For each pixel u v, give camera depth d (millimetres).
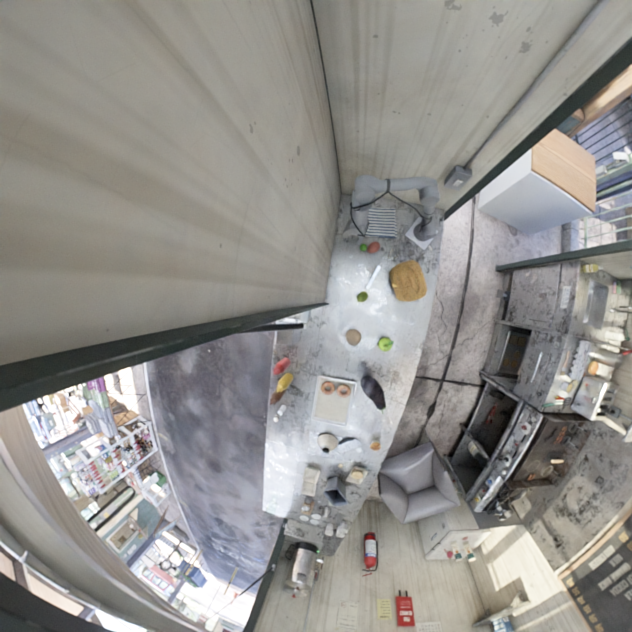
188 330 148
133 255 97
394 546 1493
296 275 473
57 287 55
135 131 67
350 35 196
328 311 1076
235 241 208
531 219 1213
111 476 1950
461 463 1725
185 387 2575
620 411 490
